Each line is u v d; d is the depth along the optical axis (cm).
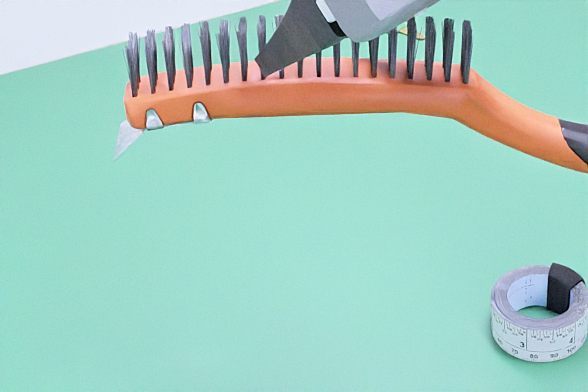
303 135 96.7
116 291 83.0
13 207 91.5
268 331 78.9
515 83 100.8
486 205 88.0
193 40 110.1
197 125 98.9
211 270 84.2
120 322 80.5
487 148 93.7
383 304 80.3
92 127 99.6
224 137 97.2
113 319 80.8
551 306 78.4
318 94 55.7
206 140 97.0
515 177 90.5
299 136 96.6
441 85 55.6
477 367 75.1
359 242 85.6
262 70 54.5
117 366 77.2
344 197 89.9
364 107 56.1
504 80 101.3
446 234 85.7
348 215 88.1
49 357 78.3
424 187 90.2
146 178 93.4
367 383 74.7
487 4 111.9
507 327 74.7
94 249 86.9
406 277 82.3
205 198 90.9
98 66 107.4
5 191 93.2
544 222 86.0
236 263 84.6
